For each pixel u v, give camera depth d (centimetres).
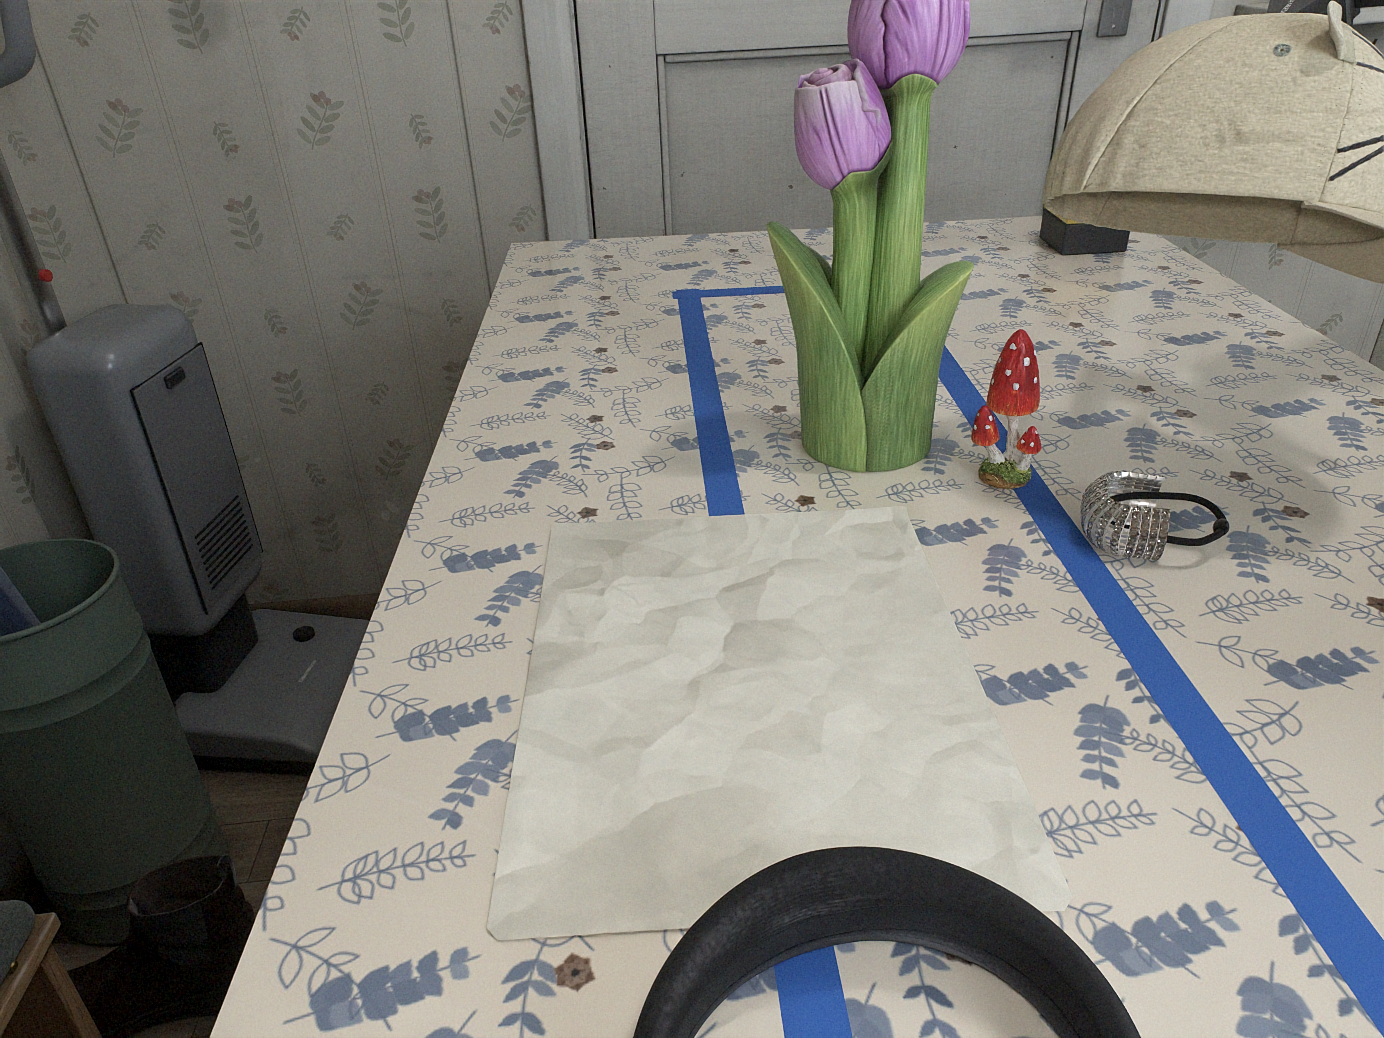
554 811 42.4
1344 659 49.3
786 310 94.4
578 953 36.8
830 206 155.8
